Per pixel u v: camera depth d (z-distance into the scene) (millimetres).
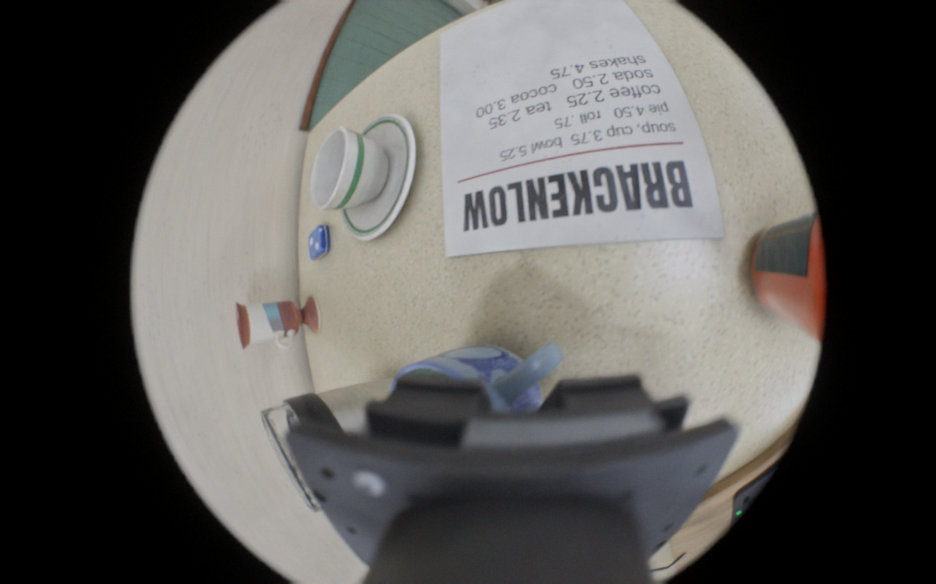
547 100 171
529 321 201
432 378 78
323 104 463
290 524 339
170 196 198
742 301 111
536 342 199
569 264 180
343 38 439
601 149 155
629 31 115
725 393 116
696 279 131
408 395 71
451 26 214
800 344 71
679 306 139
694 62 93
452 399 69
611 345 167
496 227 207
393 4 523
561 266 184
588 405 61
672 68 108
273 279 429
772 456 62
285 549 278
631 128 140
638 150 141
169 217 207
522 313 204
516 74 181
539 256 192
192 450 194
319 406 177
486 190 209
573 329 182
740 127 89
